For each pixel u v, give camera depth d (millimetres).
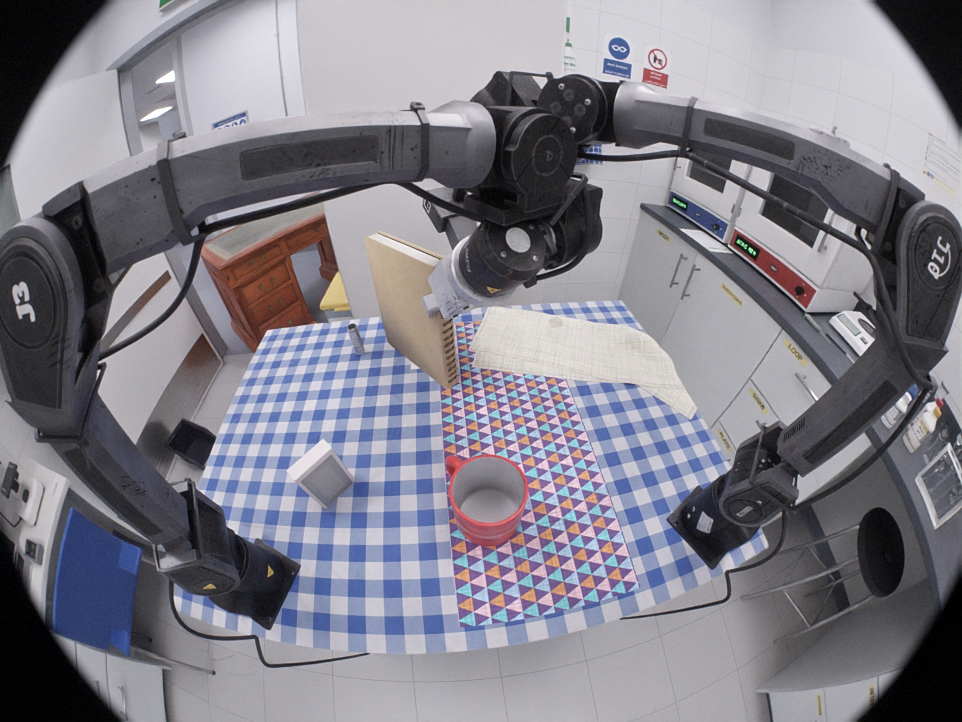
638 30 825
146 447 995
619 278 1741
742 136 130
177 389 1299
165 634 540
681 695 578
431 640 252
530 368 552
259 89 1810
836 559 710
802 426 193
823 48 441
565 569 313
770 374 784
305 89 484
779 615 698
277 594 261
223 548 197
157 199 71
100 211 54
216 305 2341
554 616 273
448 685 695
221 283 1491
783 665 514
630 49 892
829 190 105
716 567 290
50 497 274
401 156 131
